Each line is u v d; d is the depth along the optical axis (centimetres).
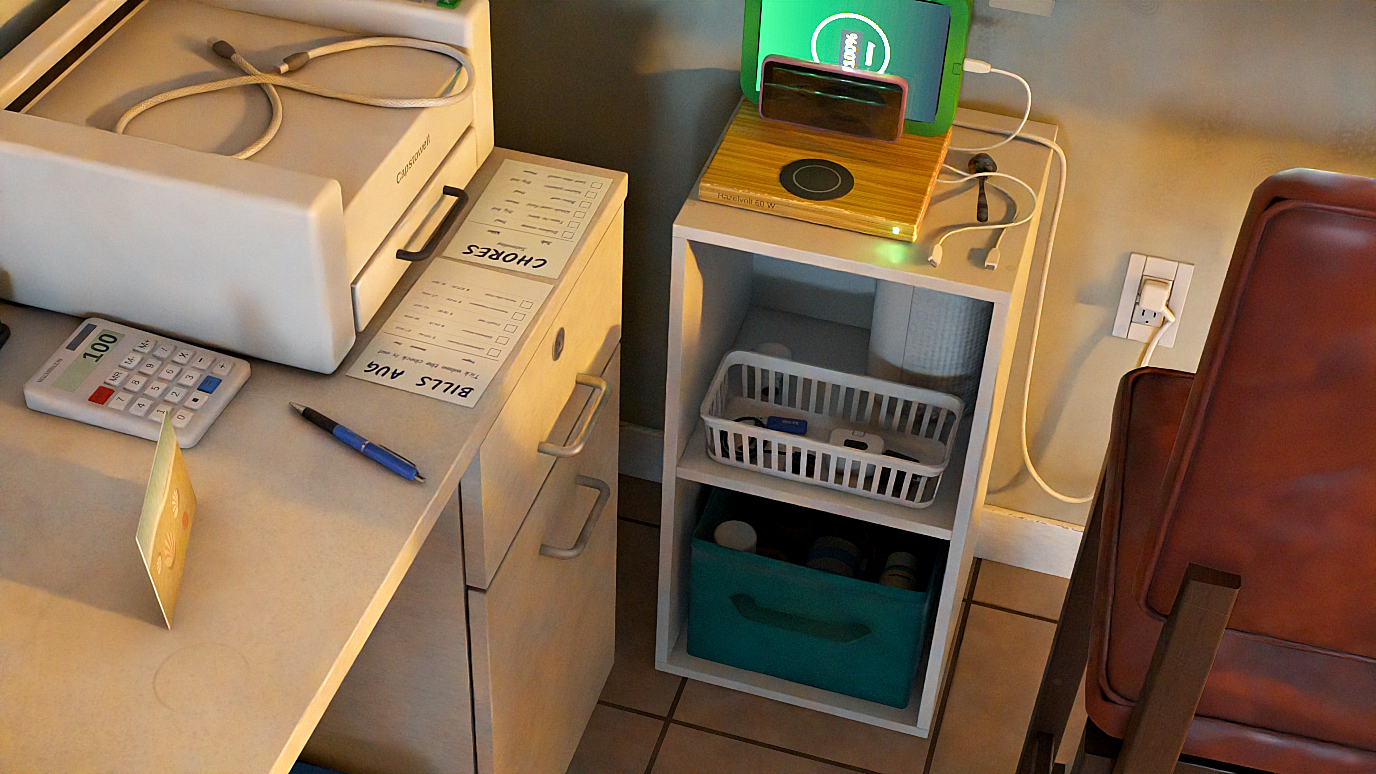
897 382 204.7
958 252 177.6
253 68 154.6
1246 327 94.1
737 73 205.4
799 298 220.1
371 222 145.9
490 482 149.1
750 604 210.4
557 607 180.1
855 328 219.8
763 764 211.7
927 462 201.7
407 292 154.4
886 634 208.7
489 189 166.4
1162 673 113.3
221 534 131.8
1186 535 106.3
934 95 184.9
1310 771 122.1
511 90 215.8
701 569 211.1
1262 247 90.7
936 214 182.4
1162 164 196.9
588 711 204.3
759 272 219.4
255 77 152.5
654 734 214.4
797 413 206.0
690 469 199.7
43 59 150.5
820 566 224.6
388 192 148.0
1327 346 92.6
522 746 178.5
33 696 119.9
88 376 141.9
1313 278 90.2
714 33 203.1
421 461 138.5
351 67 156.9
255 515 133.4
